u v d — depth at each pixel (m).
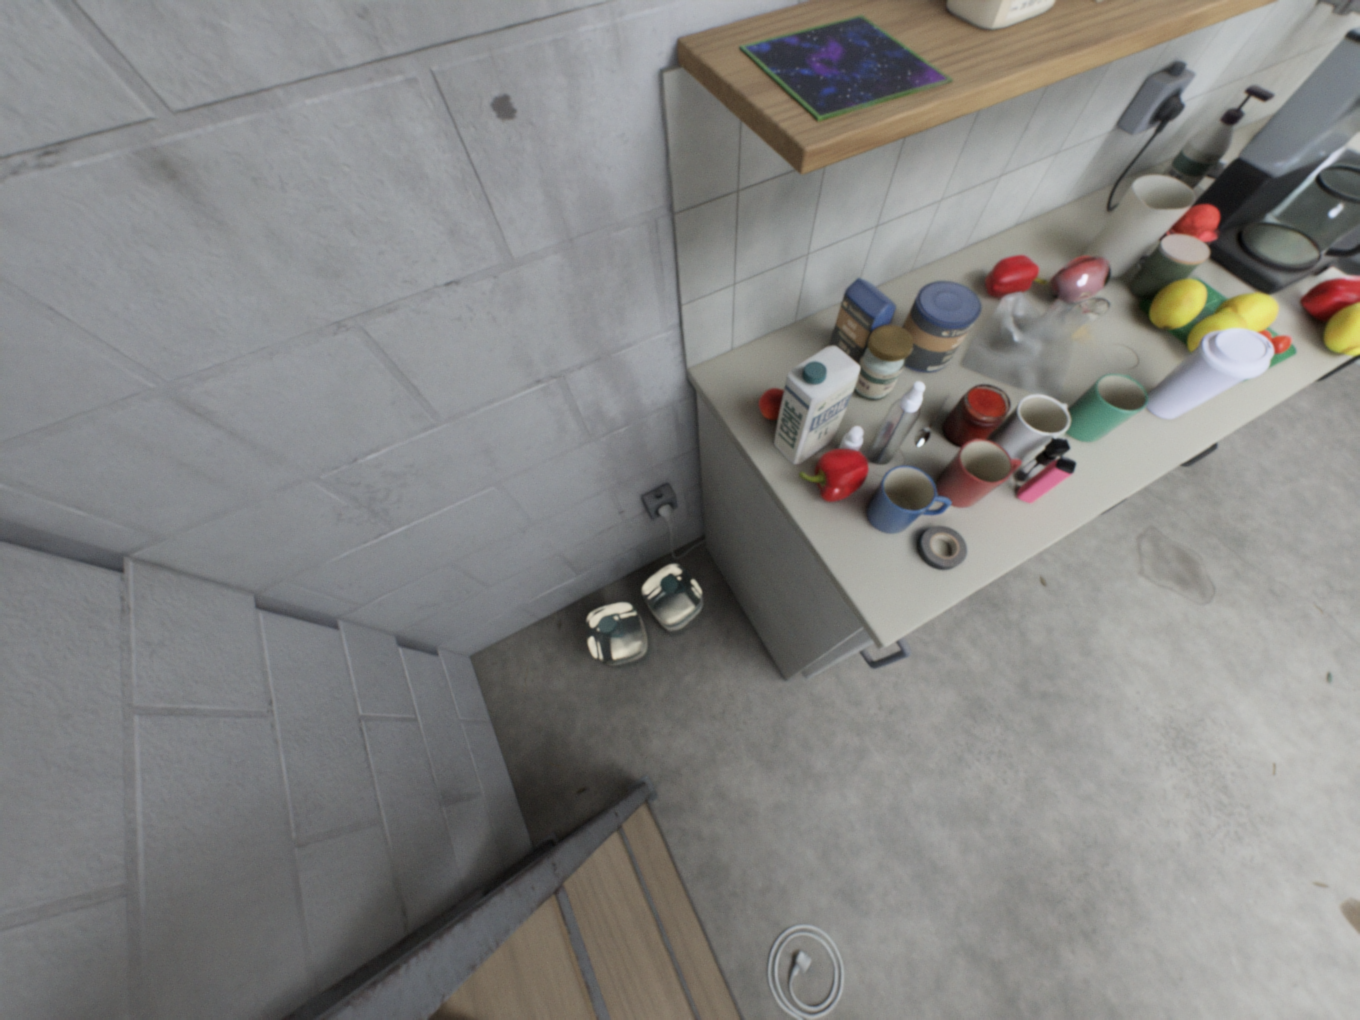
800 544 0.795
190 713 0.632
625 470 1.110
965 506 0.761
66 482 0.542
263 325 0.513
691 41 0.477
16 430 0.481
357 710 0.937
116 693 0.561
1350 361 1.142
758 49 0.463
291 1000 0.576
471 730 1.327
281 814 0.680
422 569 1.027
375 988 0.289
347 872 0.736
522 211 0.549
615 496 1.188
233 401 0.561
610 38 0.462
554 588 1.456
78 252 0.403
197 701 0.646
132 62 0.341
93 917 0.453
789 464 0.811
